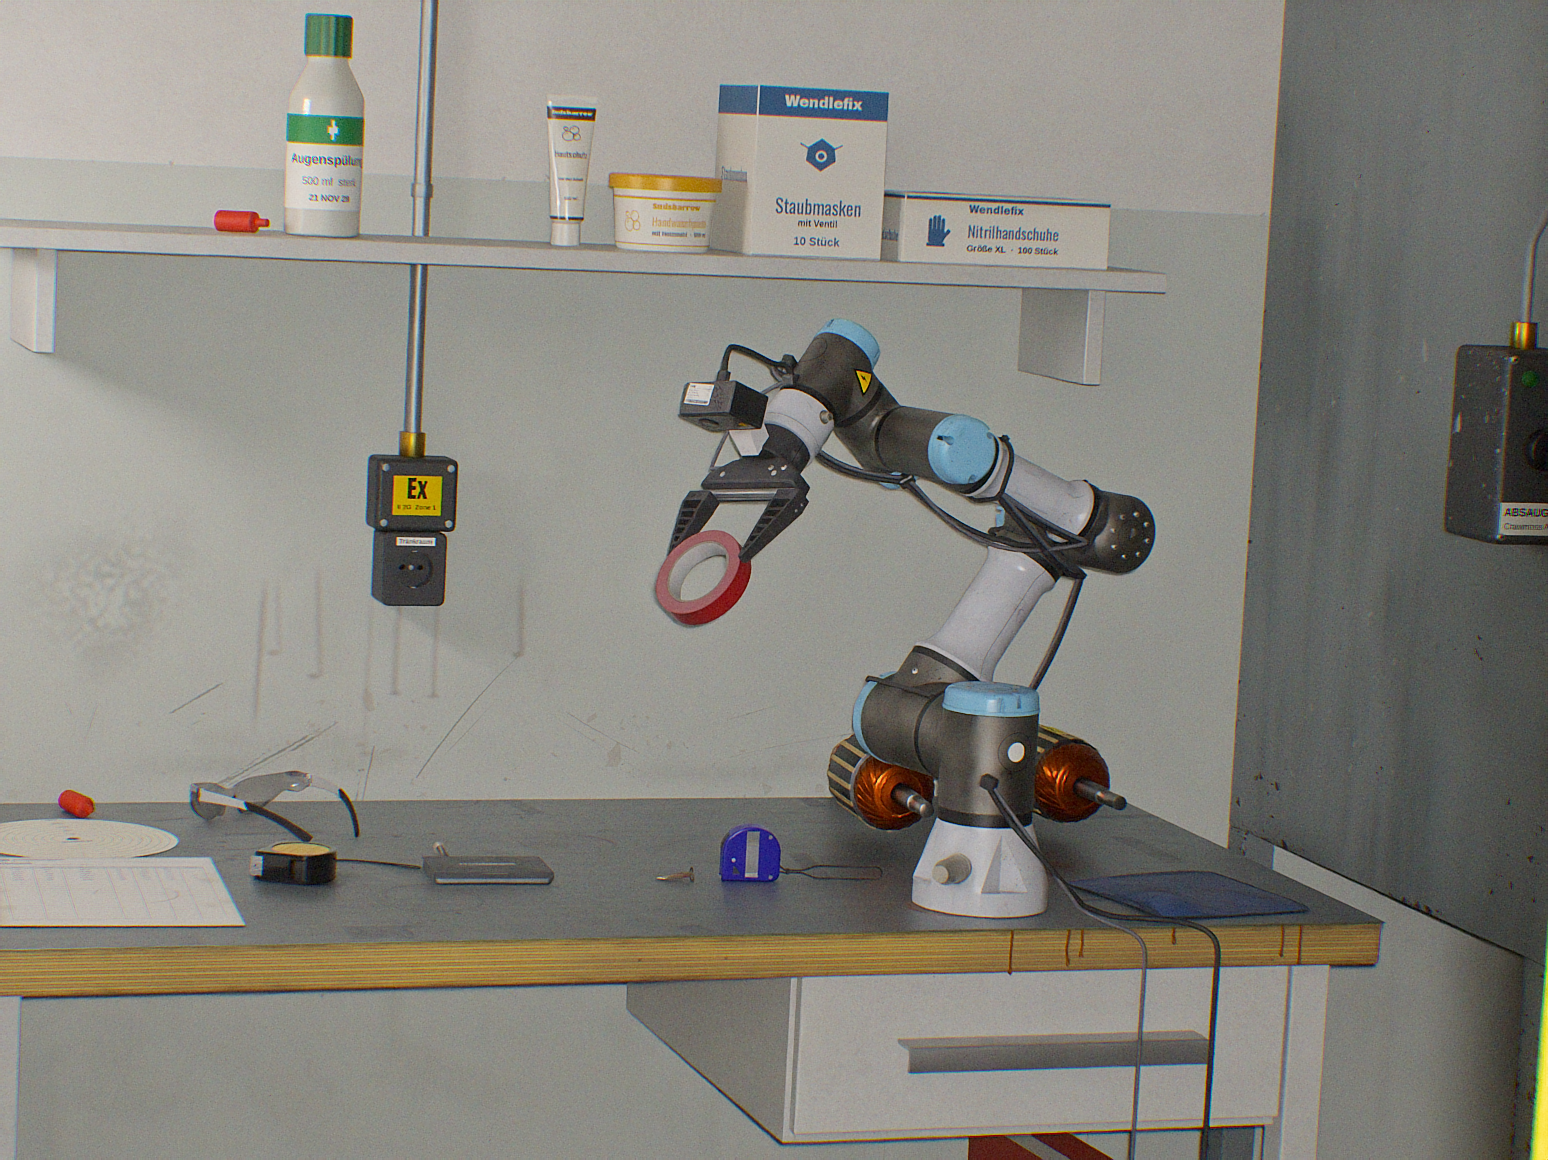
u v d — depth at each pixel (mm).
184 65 3767
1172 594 4187
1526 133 3611
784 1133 3472
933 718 3542
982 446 3463
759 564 4028
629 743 4008
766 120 3767
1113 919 3514
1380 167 3892
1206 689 4216
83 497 3791
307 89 3635
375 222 3849
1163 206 4123
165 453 3811
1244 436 4190
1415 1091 4368
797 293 4002
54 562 3790
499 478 3925
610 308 3939
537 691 3968
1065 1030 3527
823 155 3791
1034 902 3510
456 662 3936
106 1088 3878
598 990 4034
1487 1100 4400
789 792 4073
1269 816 4119
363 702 3910
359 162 3661
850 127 3796
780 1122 3478
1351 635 3941
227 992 3905
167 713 3847
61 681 3808
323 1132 3957
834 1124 3464
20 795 3810
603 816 3894
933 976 3477
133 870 3496
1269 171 4157
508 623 3949
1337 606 3972
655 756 4019
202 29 3768
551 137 3764
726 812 3953
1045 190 4076
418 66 3842
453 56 3852
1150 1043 3518
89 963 3184
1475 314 3700
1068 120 4074
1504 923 3633
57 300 3757
